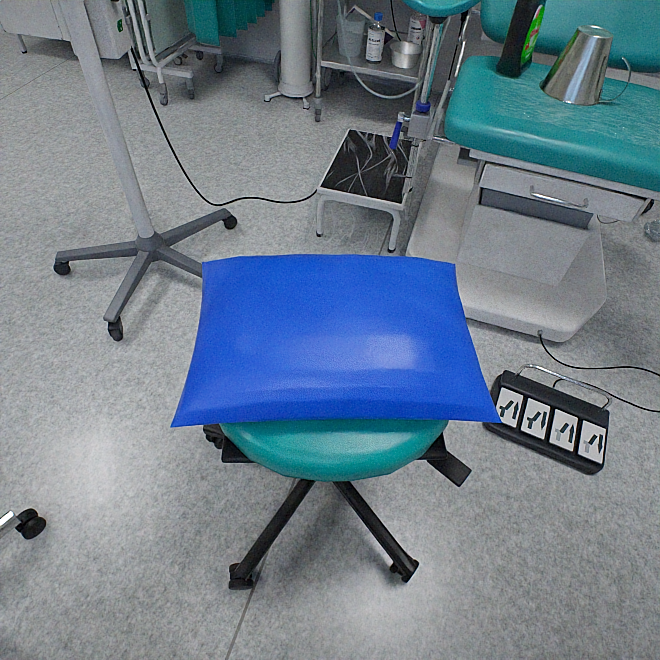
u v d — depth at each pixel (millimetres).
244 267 628
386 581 916
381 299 578
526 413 1115
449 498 1027
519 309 1278
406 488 1038
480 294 1307
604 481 1064
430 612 884
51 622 840
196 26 1787
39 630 831
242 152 1875
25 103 2086
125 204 1634
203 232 1554
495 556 953
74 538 938
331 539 963
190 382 536
